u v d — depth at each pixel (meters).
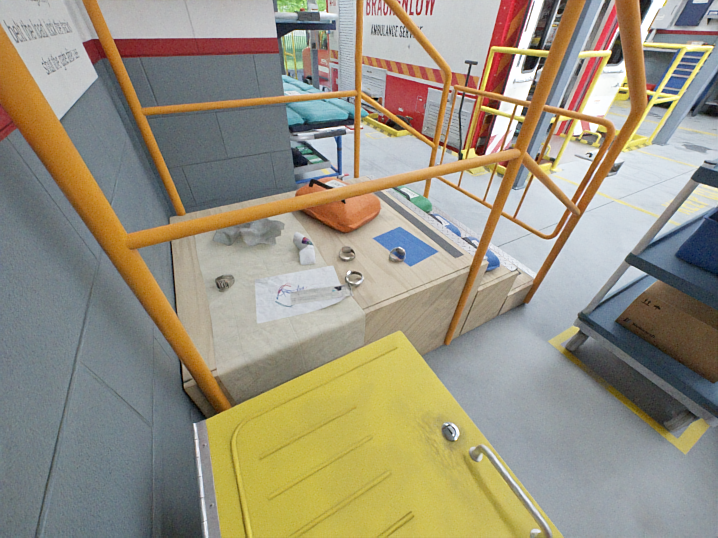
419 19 3.609
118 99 1.163
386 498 0.372
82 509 0.306
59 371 0.339
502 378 1.316
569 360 1.391
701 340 1.062
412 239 1.266
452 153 3.550
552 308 1.643
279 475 0.389
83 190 0.394
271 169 1.660
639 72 0.851
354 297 0.997
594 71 3.682
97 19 0.926
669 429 1.134
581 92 3.834
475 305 1.352
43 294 0.356
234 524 0.351
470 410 1.206
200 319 0.916
